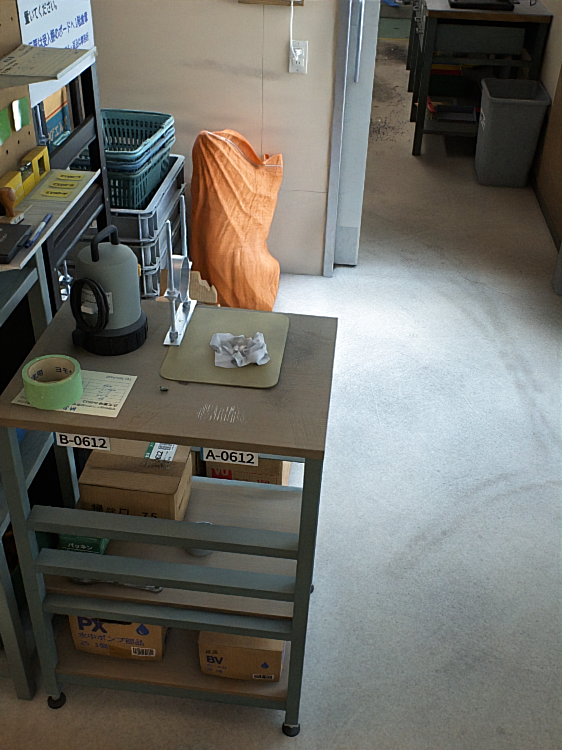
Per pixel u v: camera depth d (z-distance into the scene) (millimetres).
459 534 2362
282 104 3268
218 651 1747
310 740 1821
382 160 4966
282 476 2300
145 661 1825
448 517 2419
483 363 3117
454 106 5235
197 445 1376
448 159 5010
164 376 1508
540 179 4452
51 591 1693
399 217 4253
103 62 3253
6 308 1571
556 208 4043
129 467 1815
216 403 1448
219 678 1797
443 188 4608
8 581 1684
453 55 6578
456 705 1903
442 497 2490
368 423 2787
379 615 2113
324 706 1892
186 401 1449
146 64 3239
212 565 1760
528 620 2112
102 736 1816
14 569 1900
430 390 2959
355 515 2416
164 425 1390
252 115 3306
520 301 3532
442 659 2006
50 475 2147
